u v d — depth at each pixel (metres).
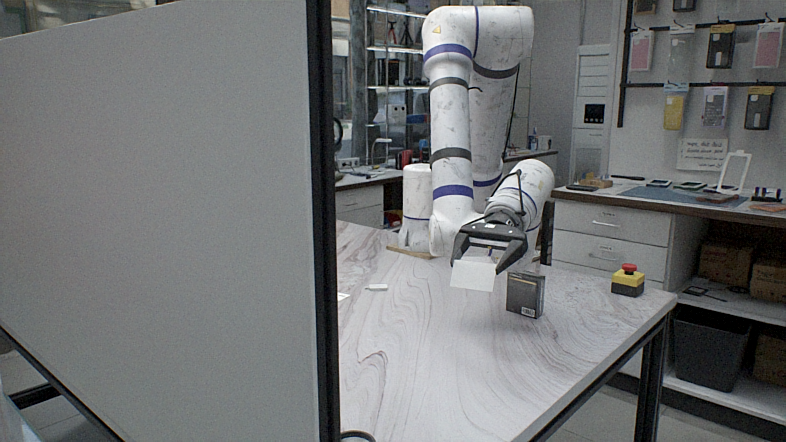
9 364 2.742
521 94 6.157
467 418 0.962
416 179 1.883
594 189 2.438
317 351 0.549
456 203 1.291
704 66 2.580
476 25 1.442
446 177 1.317
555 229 2.546
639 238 2.301
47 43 0.882
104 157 0.803
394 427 0.936
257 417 0.632
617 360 1.306
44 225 1.036
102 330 0.919
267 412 0.616
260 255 0.577
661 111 2.733
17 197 1.123
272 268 0.566
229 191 0.597
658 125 2.752
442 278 1.689
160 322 0.764
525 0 5.946
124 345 0.865
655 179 2.694
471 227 1.139
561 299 1.518
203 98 0.602
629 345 1.298
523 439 0.934
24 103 1.003
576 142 5.659
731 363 2.214
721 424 2.249
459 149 1.339
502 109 1.629
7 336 1.434
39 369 1.276
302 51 0.485
